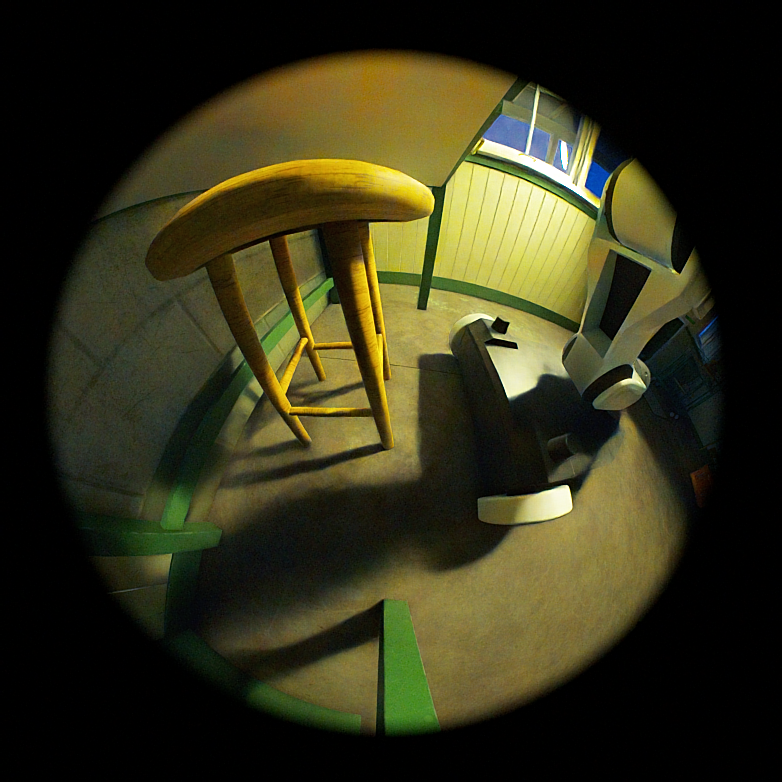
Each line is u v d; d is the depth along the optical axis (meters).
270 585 0.190
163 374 0.171
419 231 0.736
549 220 0.415
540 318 0.951
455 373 0.560
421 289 0.733
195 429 0.257
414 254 0.870
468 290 0.990
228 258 0.090
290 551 0.250
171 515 0.132
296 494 0.333
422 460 0.391
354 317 0.142
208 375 0.289
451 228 0.678
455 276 0.934
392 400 0.494
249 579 0.186
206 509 0.253
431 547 0.269
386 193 0.051
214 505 0.277
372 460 0.392
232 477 0.334
